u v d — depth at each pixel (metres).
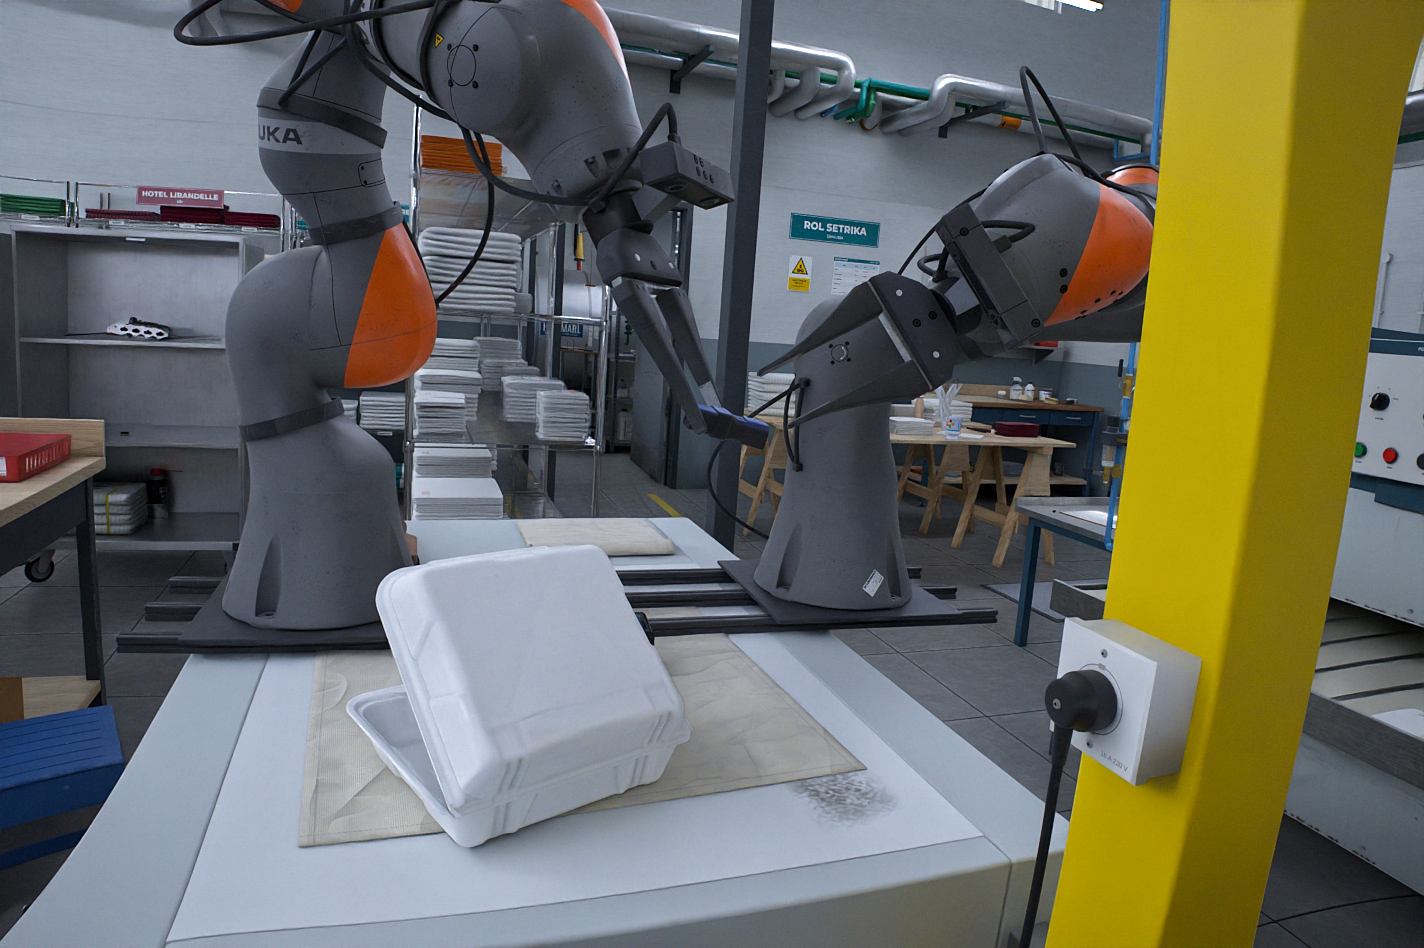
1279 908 2.005
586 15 0.703
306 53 0.882
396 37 0.735
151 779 0.700
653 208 0.711
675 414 6.709
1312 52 0.450
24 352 3.476
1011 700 3.226
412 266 1.034
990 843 0.717
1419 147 9.112
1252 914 0.551
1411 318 4.886
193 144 5.358
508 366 3.967
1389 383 2.008
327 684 0.920
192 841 0.624
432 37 0.683
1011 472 7.265
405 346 1.040
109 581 3.717
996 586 4.698
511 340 4.623
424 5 0.669
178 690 0.870
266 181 5.546
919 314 0.774
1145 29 7.623
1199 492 0.513
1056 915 0.613
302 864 0.618
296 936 0.540
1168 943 0.525
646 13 6.176
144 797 0.672
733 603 1.278
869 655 3.576
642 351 7.620
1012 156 7.353
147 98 5.217
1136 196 0.945
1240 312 0.487
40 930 0.530
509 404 3.187
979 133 7.214
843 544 1.226
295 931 0.544
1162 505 0.540
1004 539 5.137
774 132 6.628
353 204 0.966
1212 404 0.506
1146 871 0.536
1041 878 0.538
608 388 8.741
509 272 2.649
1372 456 2.049
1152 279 0.550
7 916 1.728
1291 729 0.531
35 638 3.030
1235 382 0.490
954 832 0.732
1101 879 0.574
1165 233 0.540
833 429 1.203
